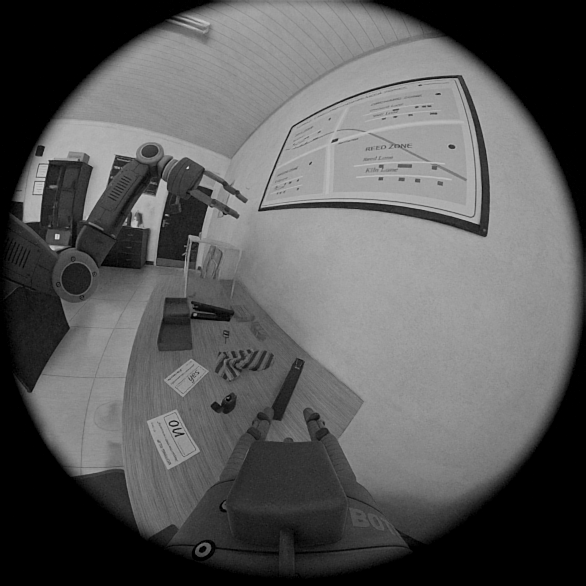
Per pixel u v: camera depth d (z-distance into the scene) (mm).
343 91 375
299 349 519
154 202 1847
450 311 211
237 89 673
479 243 154
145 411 123
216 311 500
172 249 2510
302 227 593
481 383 112
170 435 113
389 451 220
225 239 1507
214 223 2299
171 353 282
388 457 212
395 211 306
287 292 640
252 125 1358
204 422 171
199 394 223
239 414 218
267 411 142
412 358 266
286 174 703
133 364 186
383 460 218
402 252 309
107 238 130
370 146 337
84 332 413
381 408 292
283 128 830
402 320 301
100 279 1014
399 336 302
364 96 293
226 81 531
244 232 1077
